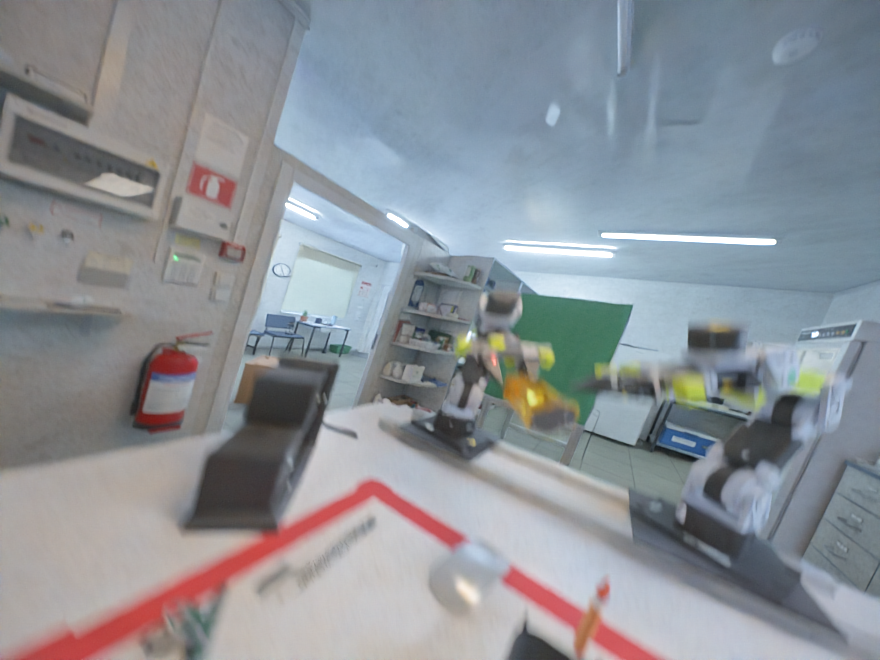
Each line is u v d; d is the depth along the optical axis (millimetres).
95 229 927
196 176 1075
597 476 2390
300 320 5026
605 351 1738
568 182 1988
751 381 347
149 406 1072
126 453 445
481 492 529
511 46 1134
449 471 582
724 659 303
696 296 3685
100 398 1064
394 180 2460
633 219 2329
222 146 1108
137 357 1110
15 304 754
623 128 1430
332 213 3705
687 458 3368
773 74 1051
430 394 2555
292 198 3428
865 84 1025
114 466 412
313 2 1114
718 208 1950
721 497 431
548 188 2114
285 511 378
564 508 499
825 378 420
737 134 1336
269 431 416
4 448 923
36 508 323
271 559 316
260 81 1136
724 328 344
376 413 831
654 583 390
